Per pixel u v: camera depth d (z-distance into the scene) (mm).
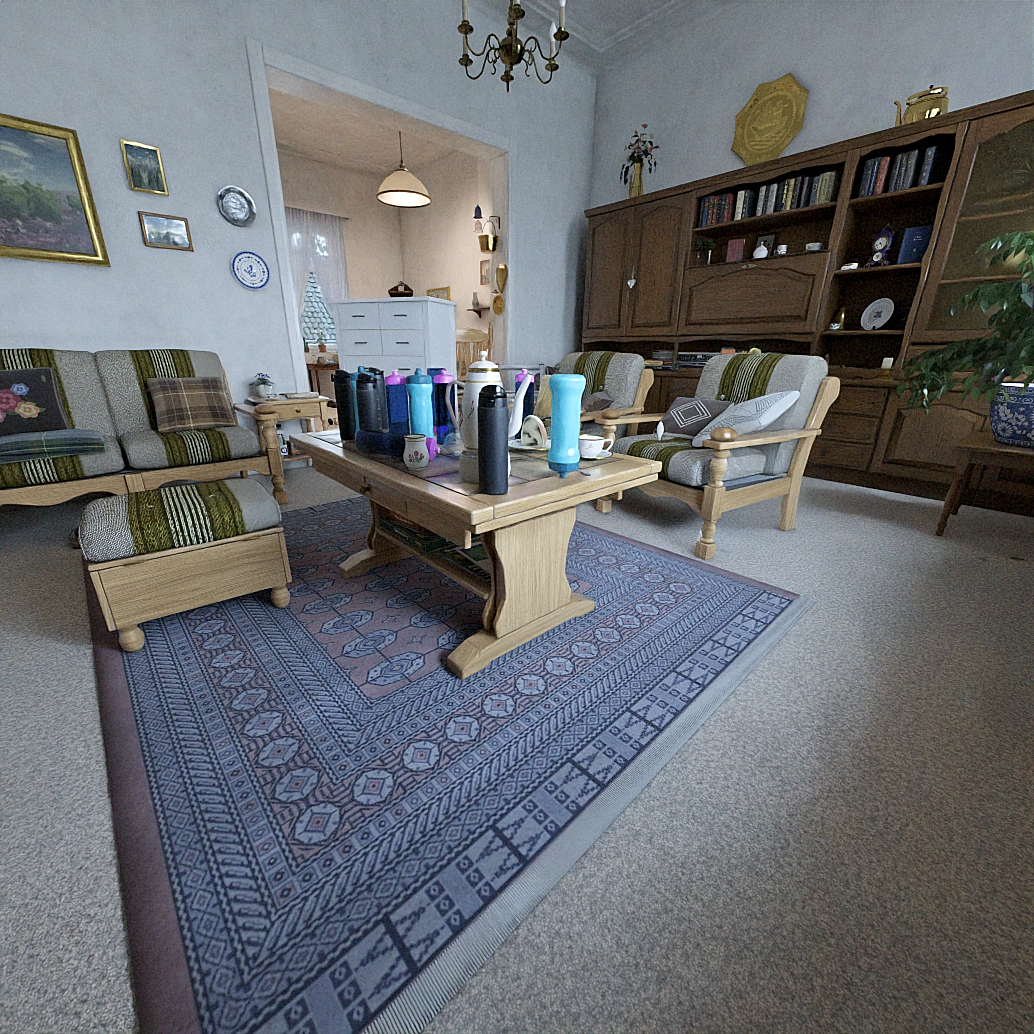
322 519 2520
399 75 3412
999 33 2690
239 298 3117
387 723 1151
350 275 7345
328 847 864
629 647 1452
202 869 827
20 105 2318
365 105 3372
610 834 898
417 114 3549
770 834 900
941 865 848
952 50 2836
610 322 4596
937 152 2790
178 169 2758
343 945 723
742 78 3671
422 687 1275
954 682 1318
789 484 2305
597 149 4727
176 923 749
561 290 4980
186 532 1384
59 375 2439
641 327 4361
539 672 1337
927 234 2868
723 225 3655
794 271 3360
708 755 1075
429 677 1314
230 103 2836
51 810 938
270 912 764
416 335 3370
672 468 2114
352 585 1821
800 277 3343
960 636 1532
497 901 787
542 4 3635
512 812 932
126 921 757
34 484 2091
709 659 1398
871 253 3311
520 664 1370
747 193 3506
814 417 2236
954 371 2865
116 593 1327
